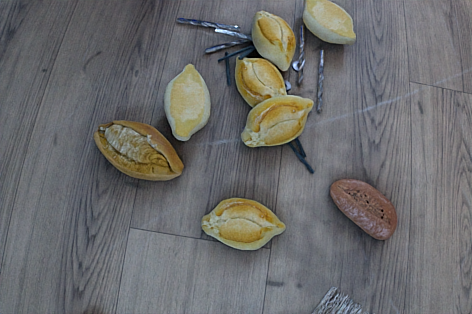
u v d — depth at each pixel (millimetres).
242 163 625
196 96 609
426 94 658
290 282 571
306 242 588
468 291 557
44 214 603
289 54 630
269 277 573
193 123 599
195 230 595
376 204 563
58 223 599
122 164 582
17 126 650
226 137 638
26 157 632
